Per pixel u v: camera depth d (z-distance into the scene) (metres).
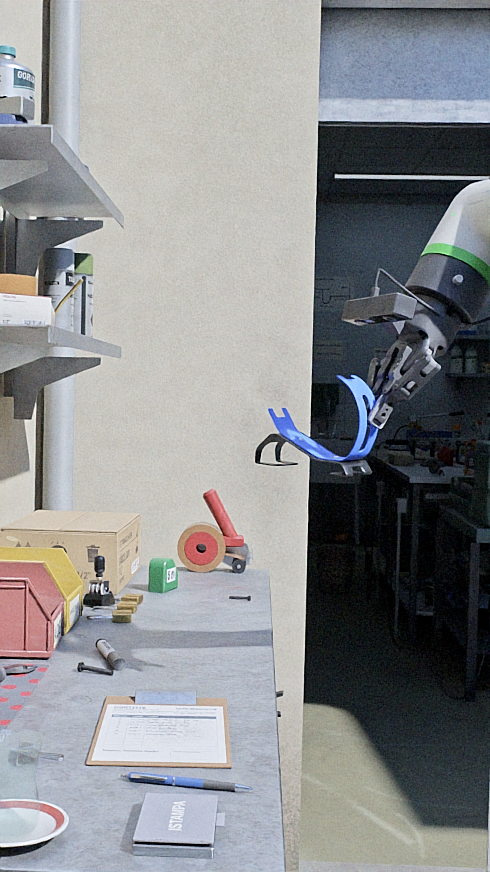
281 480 2.811
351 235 9.259
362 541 9.156
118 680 1.538
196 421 2.815
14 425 2.532
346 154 7.737
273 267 2.792
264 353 2.801
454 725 4.134
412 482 5.382
